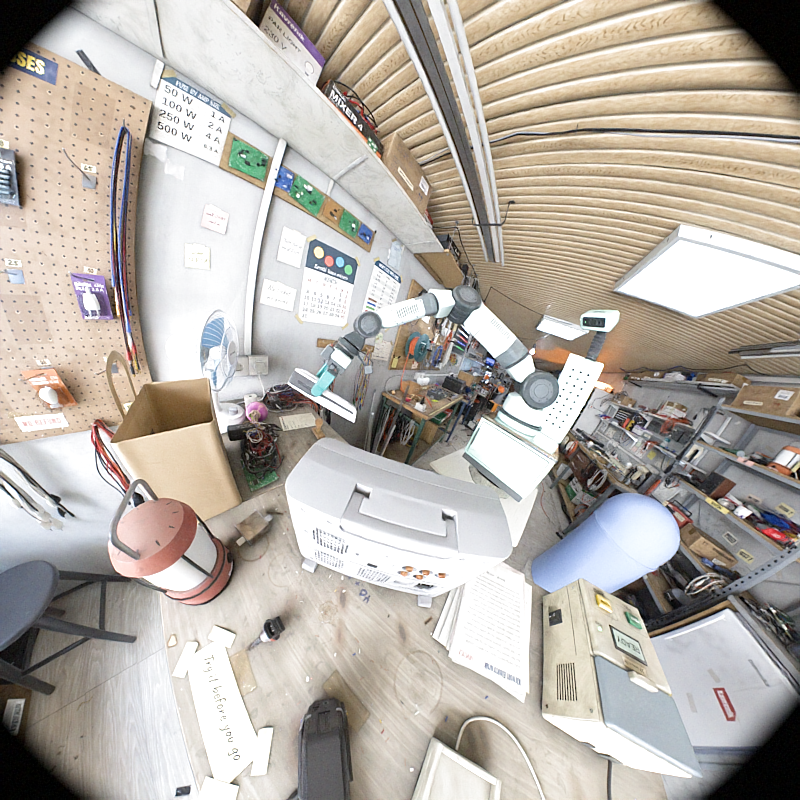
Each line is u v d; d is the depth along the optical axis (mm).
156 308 286
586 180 273
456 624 169
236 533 224
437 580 181
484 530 168
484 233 720
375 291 975
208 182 226
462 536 160
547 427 474
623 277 543
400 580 208
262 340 620
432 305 433
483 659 120
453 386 2431
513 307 1905
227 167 230
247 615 128
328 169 407
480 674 108
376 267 889
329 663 110
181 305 341
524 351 412
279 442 493
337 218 573
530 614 176
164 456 144
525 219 603
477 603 201
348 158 356
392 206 596
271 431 456
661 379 969
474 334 481
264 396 658
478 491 228
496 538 160
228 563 163
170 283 290
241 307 499
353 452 246
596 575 493
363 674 106
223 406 495
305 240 545
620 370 1849
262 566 197
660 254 282
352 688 89
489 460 476
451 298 434
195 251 303
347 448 250
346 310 888
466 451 550
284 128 229
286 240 495
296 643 120
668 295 390
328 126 238
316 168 399
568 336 1764
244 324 535
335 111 198
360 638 147
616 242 413
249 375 633
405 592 224
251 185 308
